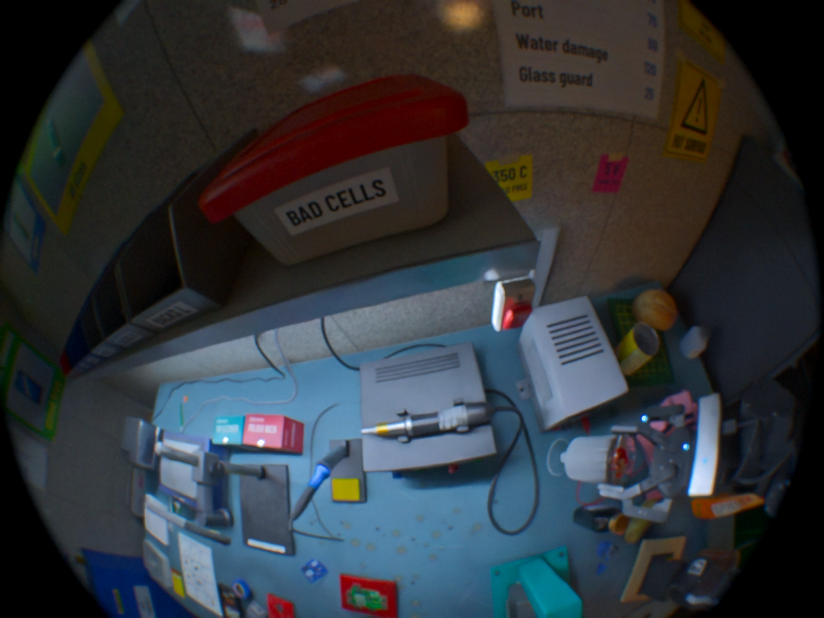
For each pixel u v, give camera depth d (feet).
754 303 0.628
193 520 1.355
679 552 0.453
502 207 0.471
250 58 0.465
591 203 1.110
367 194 0.386
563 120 0.754
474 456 1.082
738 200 0.602
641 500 0.883
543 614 0.404
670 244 1.355
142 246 0.488
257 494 1.461
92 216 0.596
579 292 1.809
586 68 0.528
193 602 0.760
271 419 1.552
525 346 1.511
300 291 0.466
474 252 0.414
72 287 0.848
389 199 0.401
